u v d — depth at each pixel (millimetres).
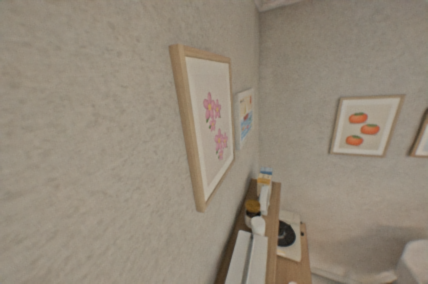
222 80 479
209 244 521
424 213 1087
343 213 1308
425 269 1023
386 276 1359
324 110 1099
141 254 260
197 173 369
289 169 1354
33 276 145
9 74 125
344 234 1371
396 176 1074
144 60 240
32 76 136
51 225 154
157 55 263
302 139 1225
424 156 963
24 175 136
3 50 122
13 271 134
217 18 464
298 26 992
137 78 231
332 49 968
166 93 289
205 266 503
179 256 363
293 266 1010
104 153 196
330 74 1015
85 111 174
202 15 386
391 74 908
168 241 323
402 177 1063
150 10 245
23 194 136
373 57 911
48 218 152
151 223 276
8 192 129
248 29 803
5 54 123
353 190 1213
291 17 989
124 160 221
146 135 253
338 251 1454
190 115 324
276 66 1117
